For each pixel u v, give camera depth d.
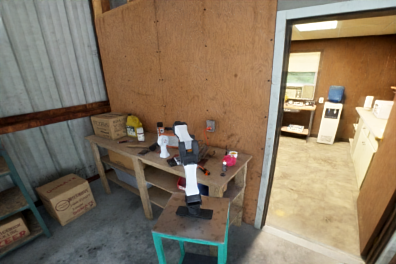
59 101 2.179
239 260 1.482
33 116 1.986
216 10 1.302
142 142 1.890
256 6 1.152
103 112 2.483
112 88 2.366
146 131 2.259
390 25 2.394
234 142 1.615
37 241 1.658
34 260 1.473
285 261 1.452
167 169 1.501
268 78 1.276
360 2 0.875
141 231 1.798
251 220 1.812
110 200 2.263
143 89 2.034
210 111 1.643
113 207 2.139
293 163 3.080
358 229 1.714
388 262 1.211
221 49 1.390
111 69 2.244
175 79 1.737
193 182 0.933
